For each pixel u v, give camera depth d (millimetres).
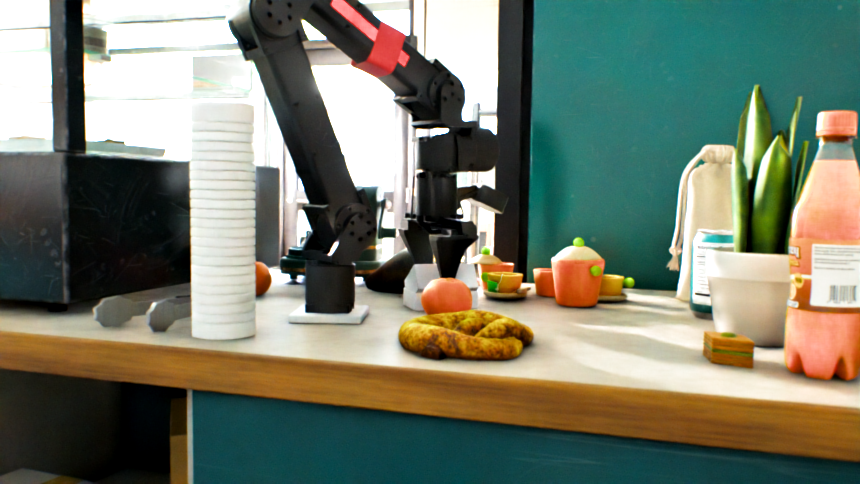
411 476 697
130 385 1559
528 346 793
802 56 1238
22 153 924
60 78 905
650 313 1026
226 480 758
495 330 758
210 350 748
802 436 583
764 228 817
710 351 731
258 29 835
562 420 639
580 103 1351
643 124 1321
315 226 946
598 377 663
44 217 919
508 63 1385
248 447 747
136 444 1565
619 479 639
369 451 708
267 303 1060
